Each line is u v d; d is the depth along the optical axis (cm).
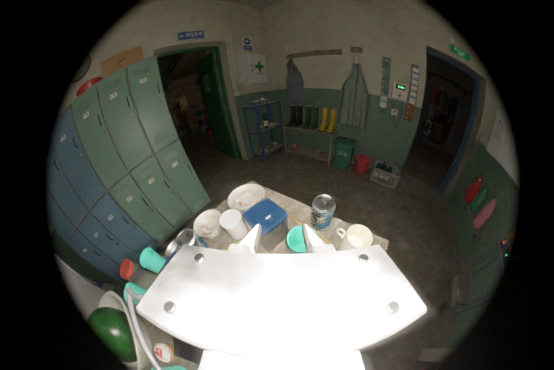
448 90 127.2
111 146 44.3
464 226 61.5
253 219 34.7
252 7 78.7
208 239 42.5
